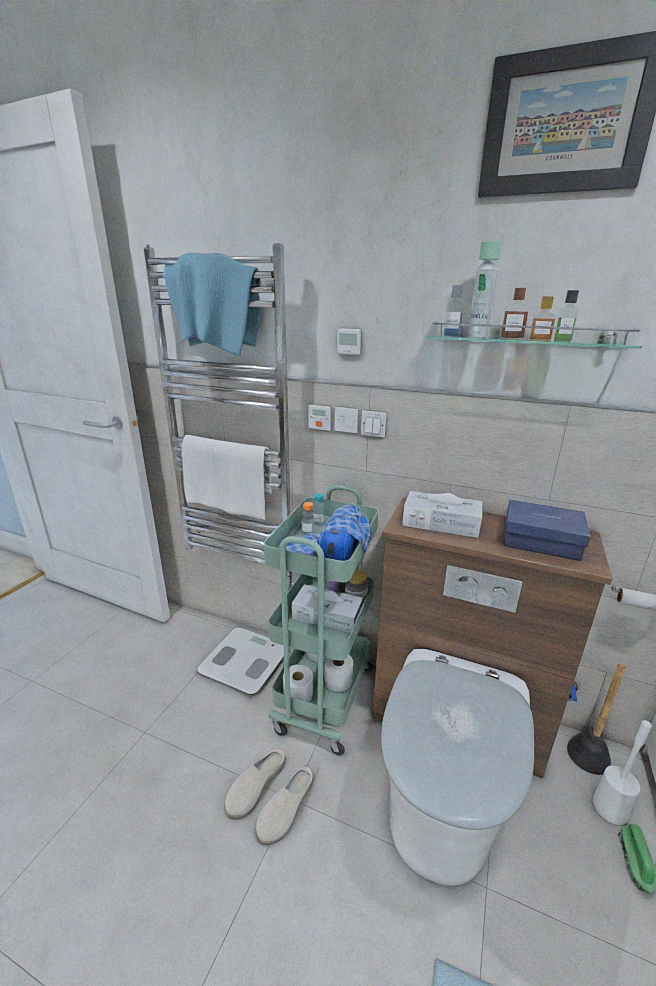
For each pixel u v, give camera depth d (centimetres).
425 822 105.4
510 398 132.3
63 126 139.2
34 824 135.1
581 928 114.3
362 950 110.0
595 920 115.8
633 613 142.2
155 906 117.5
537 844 131.7
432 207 122.8
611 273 113.2
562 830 135.2
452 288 120.3
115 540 210.0
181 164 145.2
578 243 113.5
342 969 106.9
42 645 203.0
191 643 205.1
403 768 105.4
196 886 121.5
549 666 132.8
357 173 126.7
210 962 107.8
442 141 116.4
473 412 138.0
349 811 139.5
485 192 115.7
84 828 134.3
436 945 111.0
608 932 113.7
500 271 122.3
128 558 210.9
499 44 105.3
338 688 165.6
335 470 164.8
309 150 129.3
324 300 143.8
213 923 114.4
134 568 211.9
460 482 148.0
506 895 120.4
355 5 112.9
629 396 121.6
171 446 179.7
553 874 124.9
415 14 109.1
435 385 140.4
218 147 138.8
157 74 137.6
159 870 124.8
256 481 165.7
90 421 175.9
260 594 204.6
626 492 129.9
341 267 138.0
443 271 127.6
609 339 115.4
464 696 124.0
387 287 135.0
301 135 128.6
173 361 162.2
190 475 177.5
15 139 148.5
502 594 128.8
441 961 108.0
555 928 114.3
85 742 159.8
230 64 128.8
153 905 117.7
